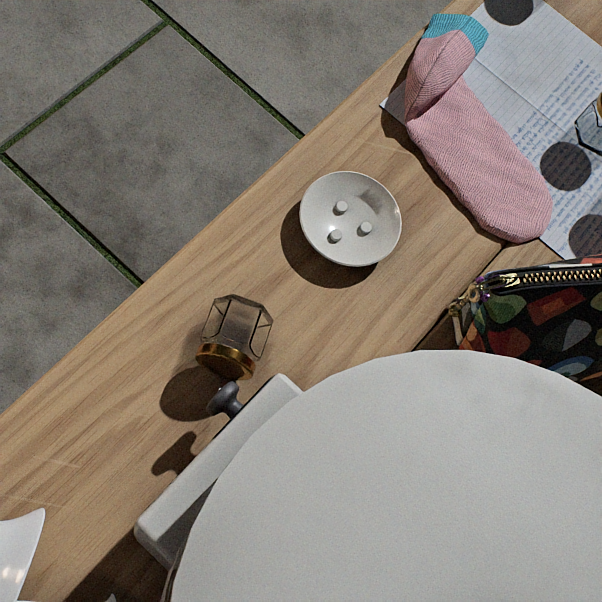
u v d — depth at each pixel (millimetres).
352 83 1806
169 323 660
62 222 1590
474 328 619
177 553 532
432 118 752
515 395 507
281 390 583
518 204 738
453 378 505
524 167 752
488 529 469
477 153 748
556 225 747
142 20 1772
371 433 482
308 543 453
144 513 543
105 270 1571
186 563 447
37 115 1659
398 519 463
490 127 760
